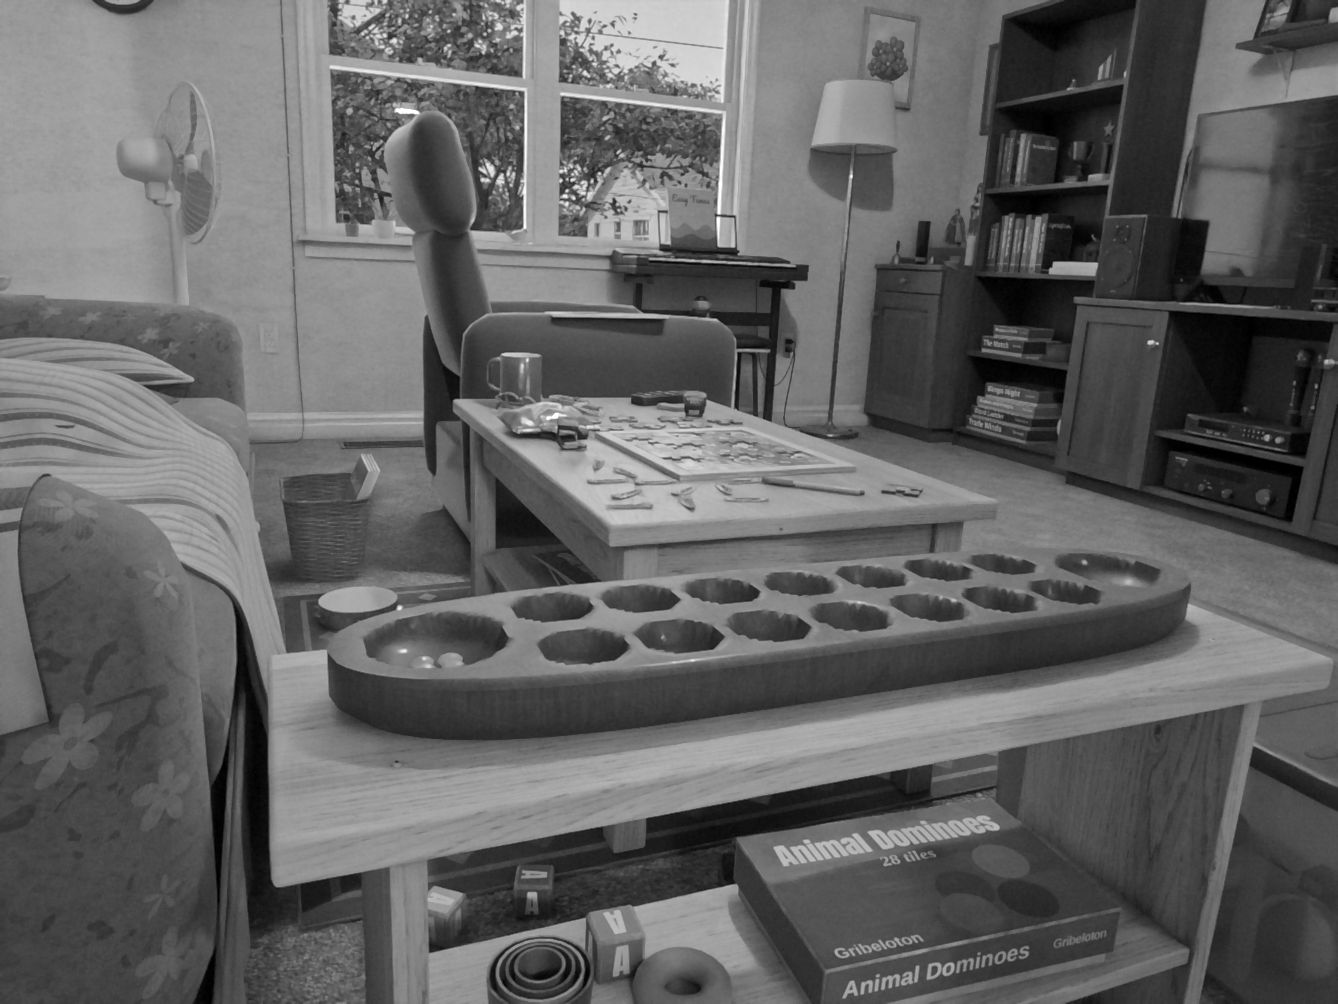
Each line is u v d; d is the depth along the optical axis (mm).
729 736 658
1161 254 3370
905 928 824
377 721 630
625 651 694
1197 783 890
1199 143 3266
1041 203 4213
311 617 1970
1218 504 3071
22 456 1280
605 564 1249
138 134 3395
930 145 4630
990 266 4176
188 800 587
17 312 1931
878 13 4341
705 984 800
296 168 3611
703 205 4208
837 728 677
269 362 3736
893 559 932
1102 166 3730
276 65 3506
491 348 2152
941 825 982
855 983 784
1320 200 2903
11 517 509
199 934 611
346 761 603
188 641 585
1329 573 2640
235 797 851
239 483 1435
